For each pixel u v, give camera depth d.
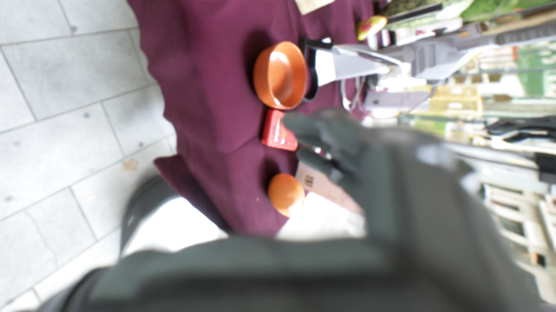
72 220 0.710
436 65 0.246
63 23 0.695
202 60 0.201
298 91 0.252
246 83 0.235
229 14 0.219
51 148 0.675
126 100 0.823
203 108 0.232
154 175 0.895
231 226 0.312
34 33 0.649
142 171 0.862
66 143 0.700
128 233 0.634
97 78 0.759
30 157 0.642
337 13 0.399
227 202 0.279
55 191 0.681
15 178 0.621
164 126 0.925
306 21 0.323
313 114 0.075
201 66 0.203
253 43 0.243
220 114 0.213
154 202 0.691
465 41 0.201
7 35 0.611
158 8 0.238
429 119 3.720
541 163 0.583
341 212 2.202
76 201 0.718
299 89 0.253
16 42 0.624
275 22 0.271
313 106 0.337
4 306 0.606
